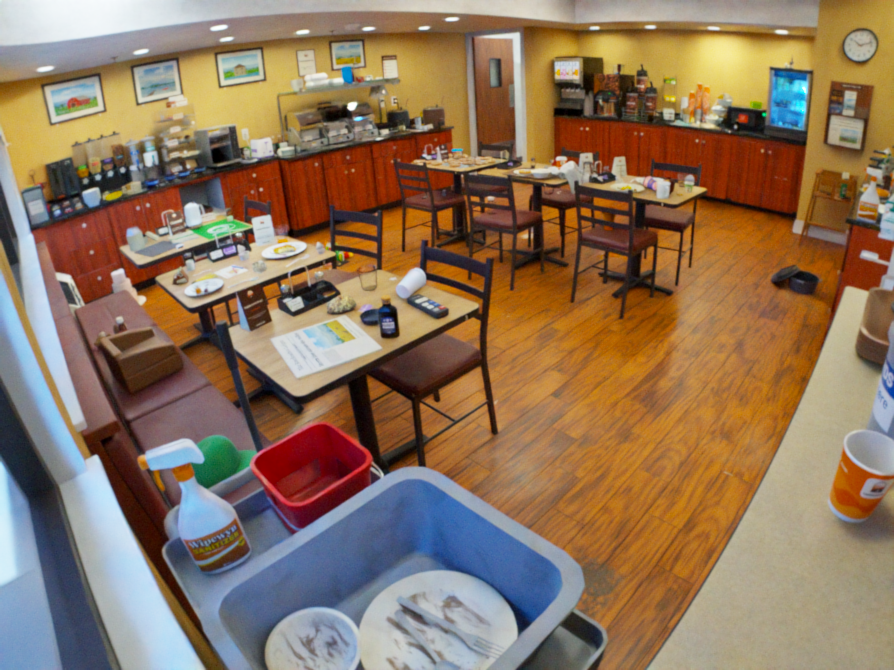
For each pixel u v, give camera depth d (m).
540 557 0.657
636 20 5.117
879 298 0.923
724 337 3.011
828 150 4.259
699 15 4.611
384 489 0.780
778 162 5.053
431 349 2.127
